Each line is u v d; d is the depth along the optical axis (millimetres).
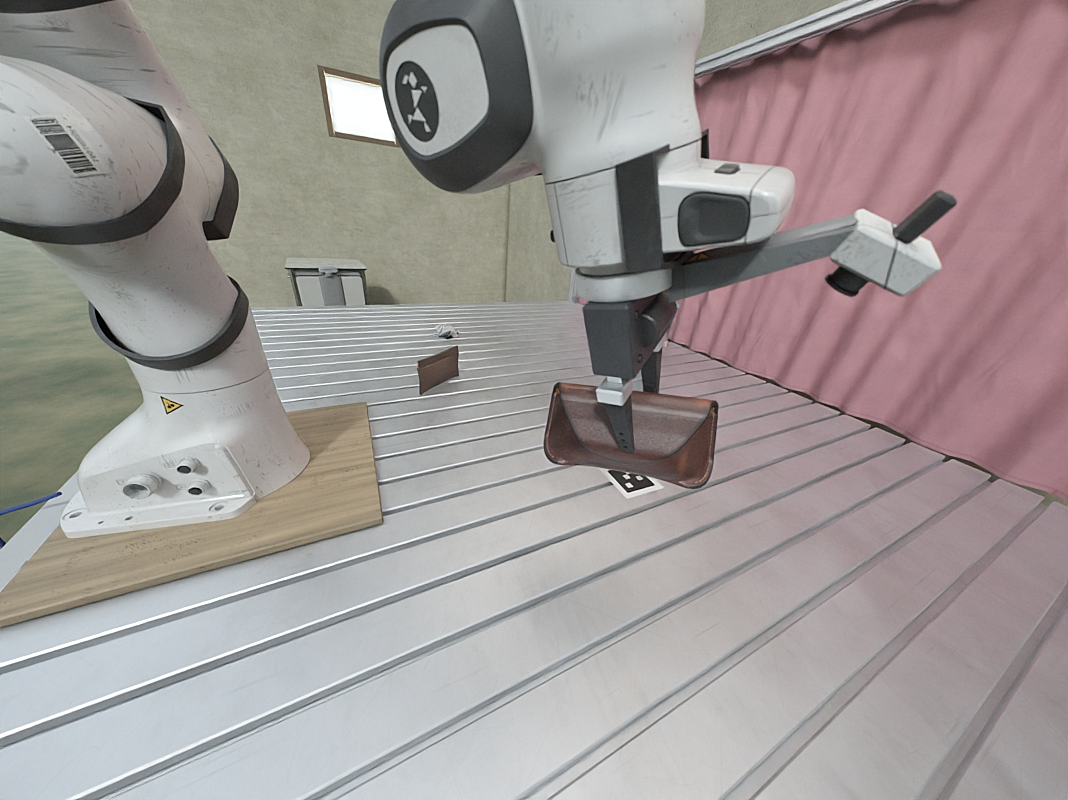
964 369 634
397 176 2541
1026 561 446
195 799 218
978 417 626
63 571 325
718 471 560
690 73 163
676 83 158
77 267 269
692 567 395
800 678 304
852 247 155
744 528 455
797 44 785
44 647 282
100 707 259
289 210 2377
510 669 292
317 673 279
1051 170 537
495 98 166
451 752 245
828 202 777
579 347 1065
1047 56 530
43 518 389
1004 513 526
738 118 916
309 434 541
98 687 262
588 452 320
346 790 234
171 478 376
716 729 268
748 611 354
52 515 394
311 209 2423
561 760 246
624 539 423
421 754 243
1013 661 345
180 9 1837
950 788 252
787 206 160
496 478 502
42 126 207
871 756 262
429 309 1326
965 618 368
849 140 730
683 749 256
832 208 774
